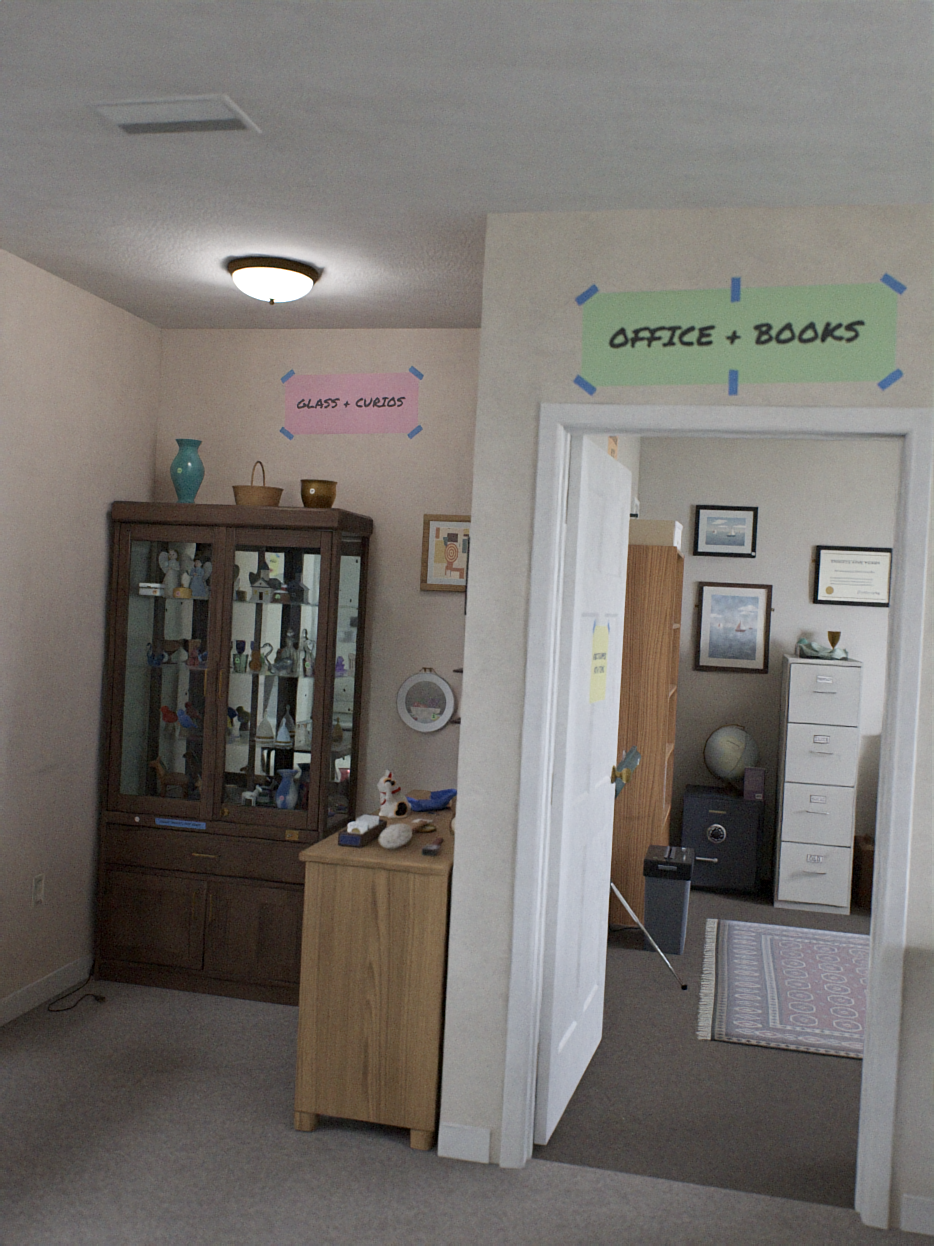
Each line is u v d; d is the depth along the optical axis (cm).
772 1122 355.3
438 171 290.3
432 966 324.2
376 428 464.9
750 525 681.7
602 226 312.9
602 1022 433.3
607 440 527.6
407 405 462.0
